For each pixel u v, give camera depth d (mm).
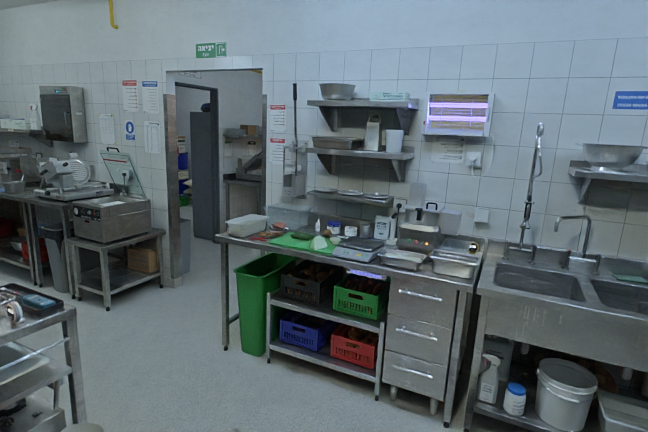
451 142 2581
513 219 2503
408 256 2296
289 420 2270
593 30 2157
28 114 4550
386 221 2762
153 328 3206
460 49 2461
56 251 3653
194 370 2688
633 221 2232
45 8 4093
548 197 2396
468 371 2803
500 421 2337
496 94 2419
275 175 3225
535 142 2374
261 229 2857
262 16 3019
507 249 2448
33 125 4249
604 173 2016
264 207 3329
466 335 2693
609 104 2185
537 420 2075
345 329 2804
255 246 2588
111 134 3988
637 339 1775
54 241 3630
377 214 2898
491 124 2461
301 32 2903
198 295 3855
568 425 2000
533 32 2279
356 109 2825
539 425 2039
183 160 8259
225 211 5560
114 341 2994
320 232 2918
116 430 2140
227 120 5341
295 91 2882
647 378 2272
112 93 3885
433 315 2176
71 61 4064
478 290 2011
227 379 2609
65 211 3475
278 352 2946
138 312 3461
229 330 3228
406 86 2644
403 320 2260
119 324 3245
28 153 4340
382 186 2843
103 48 3828
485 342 2399
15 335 1415
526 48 2308
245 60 3155
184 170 8319
